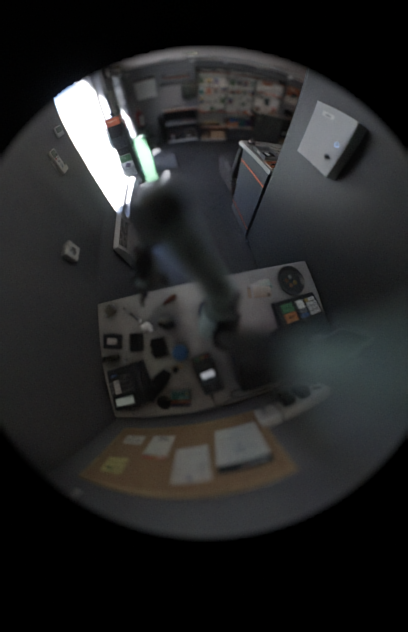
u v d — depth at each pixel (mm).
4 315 178
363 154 202
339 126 184
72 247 504
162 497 127
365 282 406
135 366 550
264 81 966
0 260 167
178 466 237
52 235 402
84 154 2054
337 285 567
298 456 191
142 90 1056
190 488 159
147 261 395
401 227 193
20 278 252
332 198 451
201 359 572
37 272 329
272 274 723
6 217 162
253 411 462
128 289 1133
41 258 349
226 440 330
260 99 1507
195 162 2179
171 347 621
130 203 108
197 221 1729
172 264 1557
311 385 52
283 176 699
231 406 564
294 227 782
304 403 367
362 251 392
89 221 678
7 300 195
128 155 817
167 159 2229
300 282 706
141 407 537
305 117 315
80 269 587
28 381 201
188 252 166
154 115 1755
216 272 236
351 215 391
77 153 457
